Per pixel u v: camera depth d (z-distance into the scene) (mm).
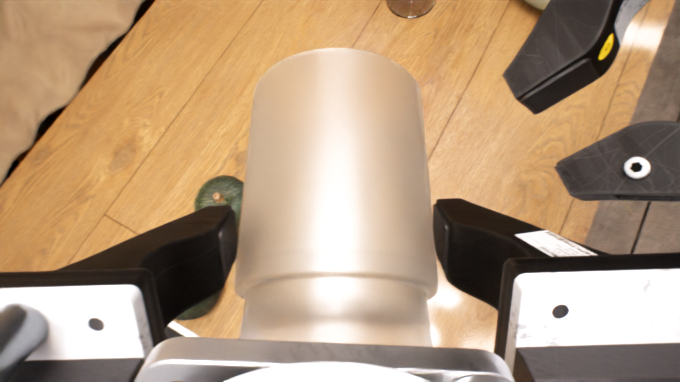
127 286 81
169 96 647
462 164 556
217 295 502
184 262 127
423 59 621
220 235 136
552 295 78
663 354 79
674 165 97
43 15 592
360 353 64
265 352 63
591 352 80
